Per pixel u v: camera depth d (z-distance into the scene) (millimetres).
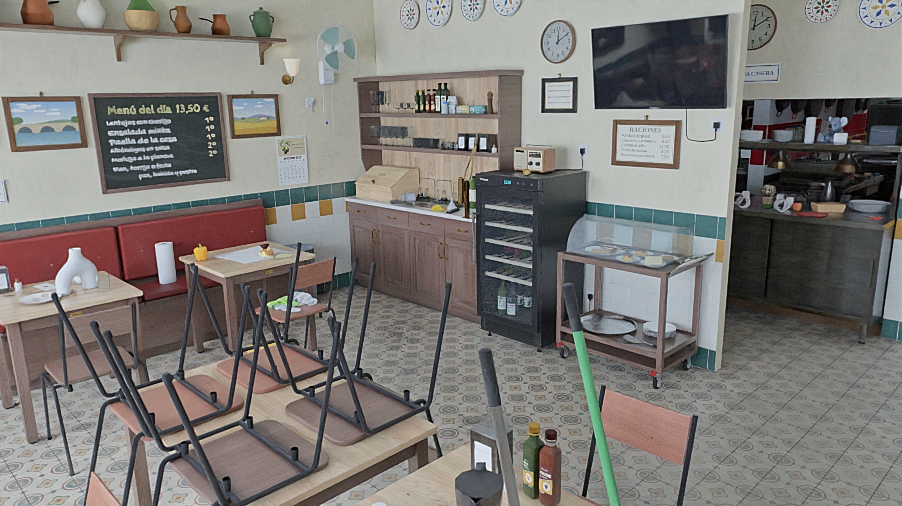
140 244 4935
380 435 2166
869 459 3311
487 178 4695
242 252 4797
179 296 4823
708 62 3902
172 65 5007
